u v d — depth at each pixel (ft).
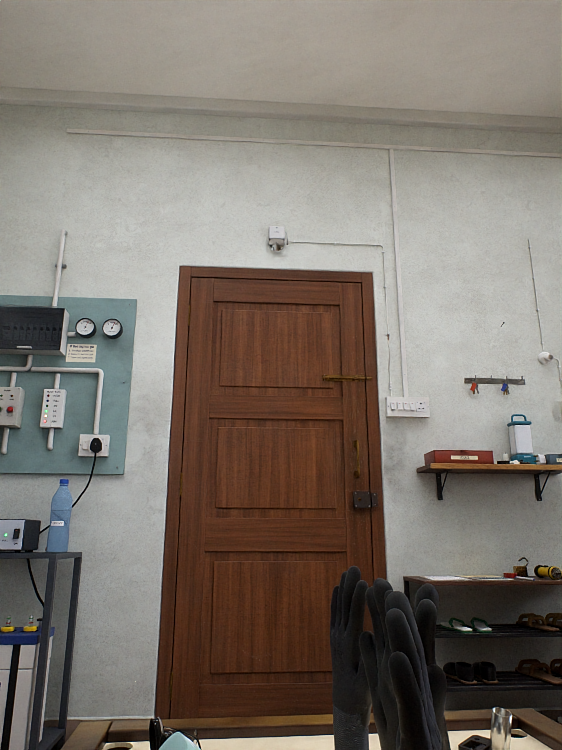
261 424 8.602
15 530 7.175
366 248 9.497
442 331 9.187
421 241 9.609
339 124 10.130
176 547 7.995
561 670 7.431
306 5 8.183
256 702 7.550
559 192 10.080
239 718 2.978
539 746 2.736
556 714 7.743
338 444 8.605
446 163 10.072
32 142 9.580
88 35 8.678
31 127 9.658
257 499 8.274
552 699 7.814
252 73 9.383
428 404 8.716
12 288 8.854
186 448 8.390
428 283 9.404
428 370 8.987
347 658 2.448
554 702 7.805
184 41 8.780
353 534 8.229
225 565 7.996
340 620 2.611
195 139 9.815
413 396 8.853
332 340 9.054
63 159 9.535
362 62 9.161
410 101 9.977
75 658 7.523
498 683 7.022
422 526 8.320
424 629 1.710
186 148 9.767
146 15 8.344
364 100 9.955
